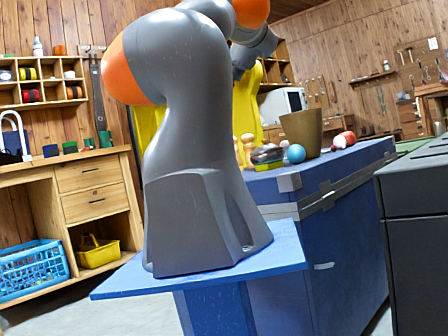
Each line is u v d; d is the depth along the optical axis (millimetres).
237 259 587
